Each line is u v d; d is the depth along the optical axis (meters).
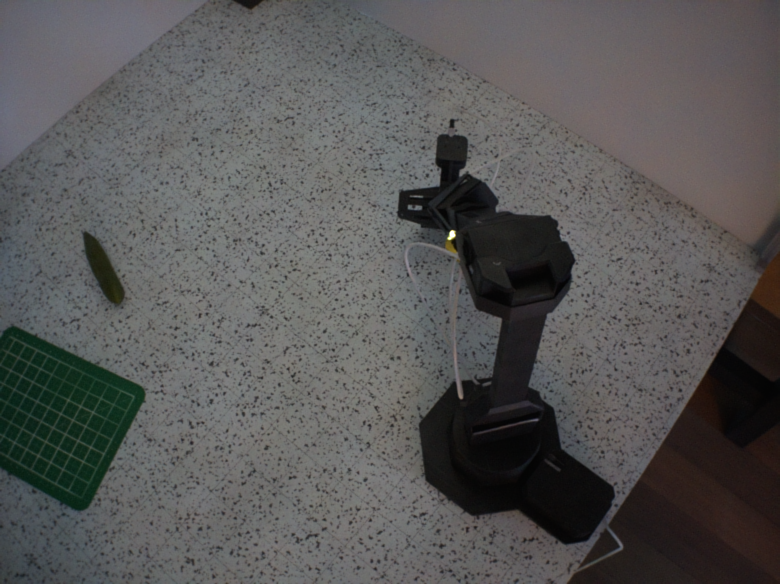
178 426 1.094
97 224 1.258
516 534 1.020
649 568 1.795
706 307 1.177
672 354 1.141
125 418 1.095
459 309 1.179
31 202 1.283
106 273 1.169
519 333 0.763
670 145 1.193
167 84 1.404
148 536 1.018
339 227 1.248
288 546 1.014
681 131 1.152
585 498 0.988
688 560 1.800
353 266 1.214
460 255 0.764
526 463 0.990
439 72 1.407
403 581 0.992
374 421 1.097
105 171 1.310
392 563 1.004
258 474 1.061
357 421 1.098
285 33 1.462
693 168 1.194
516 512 1.034
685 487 1.889
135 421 1.097
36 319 1.175
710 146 1.130
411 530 1.025
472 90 1.385
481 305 0.733
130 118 1.366
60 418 1.094
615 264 1.214
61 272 1.215
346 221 1.253
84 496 1.039
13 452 1.068
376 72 1.407
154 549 1.009
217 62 1.428
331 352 1.147
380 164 1.306
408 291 1.193
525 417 0.952
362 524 1.029
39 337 1.160
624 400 1.108
